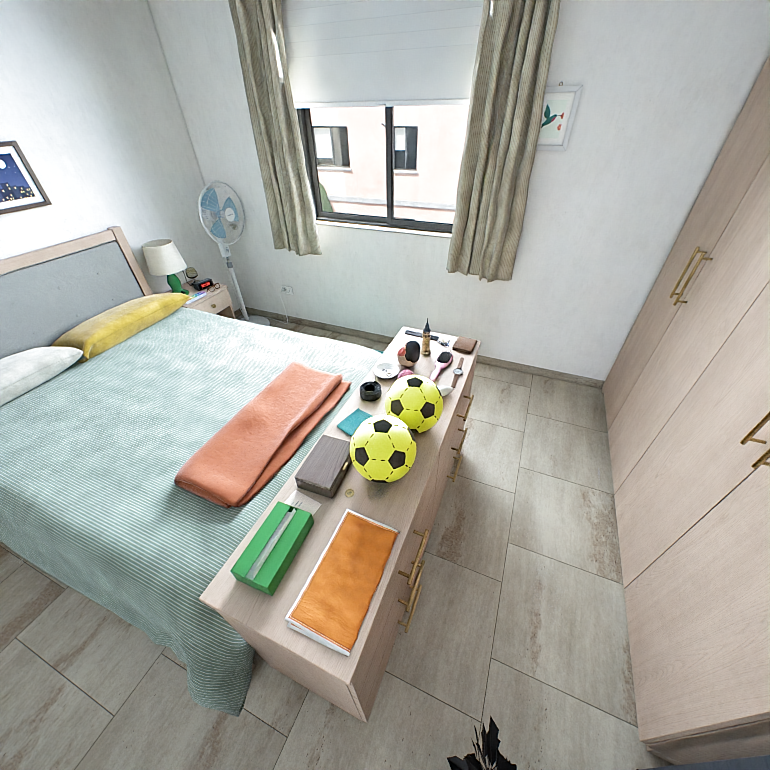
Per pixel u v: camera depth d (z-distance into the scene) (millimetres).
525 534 1686
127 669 1306
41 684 1276
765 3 1322
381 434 937
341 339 3119
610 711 1194
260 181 2598
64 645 1368
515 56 1573
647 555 1310
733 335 1132
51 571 1286
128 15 2091
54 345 2039
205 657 989
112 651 1350
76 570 1199
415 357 1443
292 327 3303
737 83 1461
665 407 1462
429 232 2369
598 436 2168
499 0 1500
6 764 1121
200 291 2713
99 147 2112
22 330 1928
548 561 1585
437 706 1211
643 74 1547
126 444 1421
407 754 1123
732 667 820
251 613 781
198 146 2626
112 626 1416
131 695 1248
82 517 1166
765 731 756
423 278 2552
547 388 2538
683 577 1075
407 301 2722
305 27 1914
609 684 1249
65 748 1147
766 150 1210
